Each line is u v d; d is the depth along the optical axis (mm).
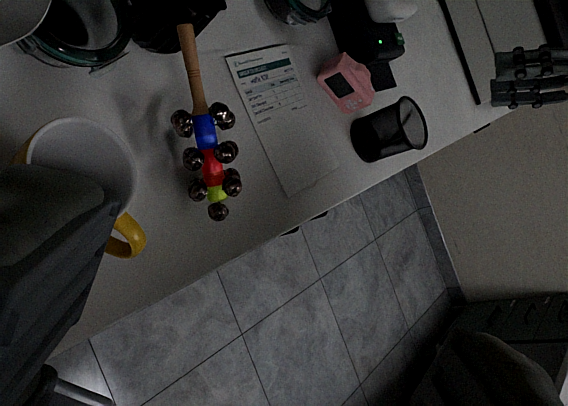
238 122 661
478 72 1288
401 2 822
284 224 678
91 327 459
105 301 474
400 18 865
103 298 473
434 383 68
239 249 610
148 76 572
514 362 61
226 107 522
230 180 531
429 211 2797
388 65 930
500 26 1225
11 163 373
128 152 406
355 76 793
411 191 2832
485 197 2586
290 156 717
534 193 2428
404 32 1102
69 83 500
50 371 68
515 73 704
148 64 576
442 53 1234
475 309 2658
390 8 809
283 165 701
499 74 712
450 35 1304
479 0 1239
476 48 1275
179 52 615
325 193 760
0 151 437
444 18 1301
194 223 571
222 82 656
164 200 549
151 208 534
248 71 692
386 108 815
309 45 822
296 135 739
